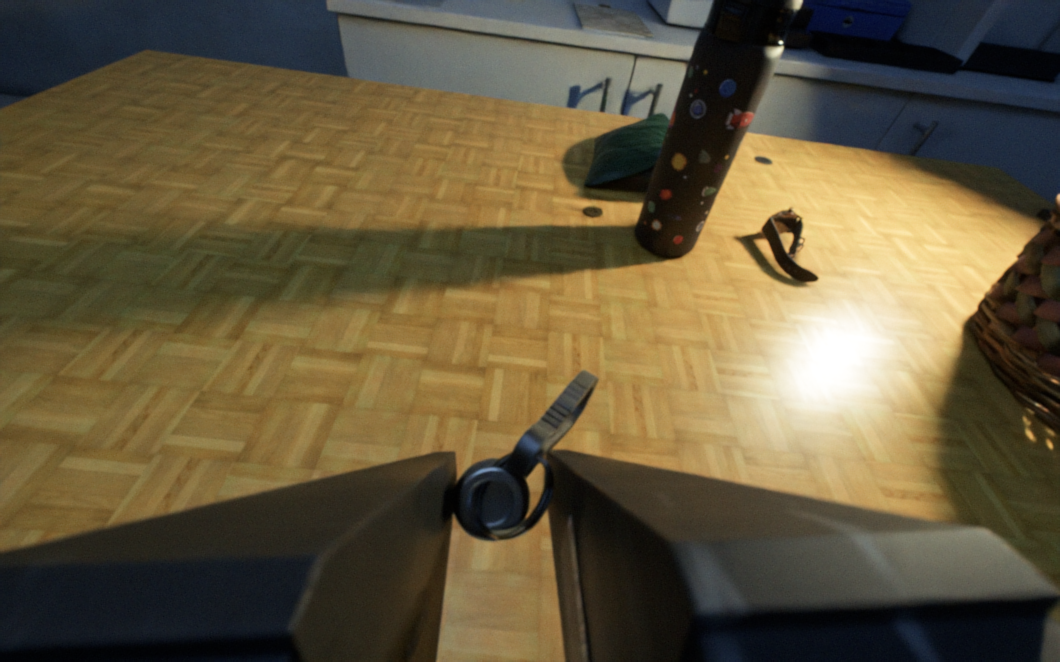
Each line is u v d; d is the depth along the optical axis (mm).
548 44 783
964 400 373
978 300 481
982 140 884
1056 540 292
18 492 242
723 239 510
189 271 376
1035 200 697
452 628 221
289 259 401
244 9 1170
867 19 962
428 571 73
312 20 1184
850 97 833
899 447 331
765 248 506
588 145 651
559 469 91
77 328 322
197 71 678
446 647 216
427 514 72
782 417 338
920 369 394
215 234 413
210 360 316
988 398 378
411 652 59
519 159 593
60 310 332
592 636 58
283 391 305
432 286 397
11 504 238
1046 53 870
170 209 432
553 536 101
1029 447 345
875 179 683
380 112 649
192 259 386
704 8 844
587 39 766
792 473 305
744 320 413
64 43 1238
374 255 418
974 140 884
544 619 229
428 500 73
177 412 285
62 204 419
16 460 254
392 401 309
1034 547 287
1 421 268
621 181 582
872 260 514
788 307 434
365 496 51
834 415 345
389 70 820
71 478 250
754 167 663
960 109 843
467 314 377
